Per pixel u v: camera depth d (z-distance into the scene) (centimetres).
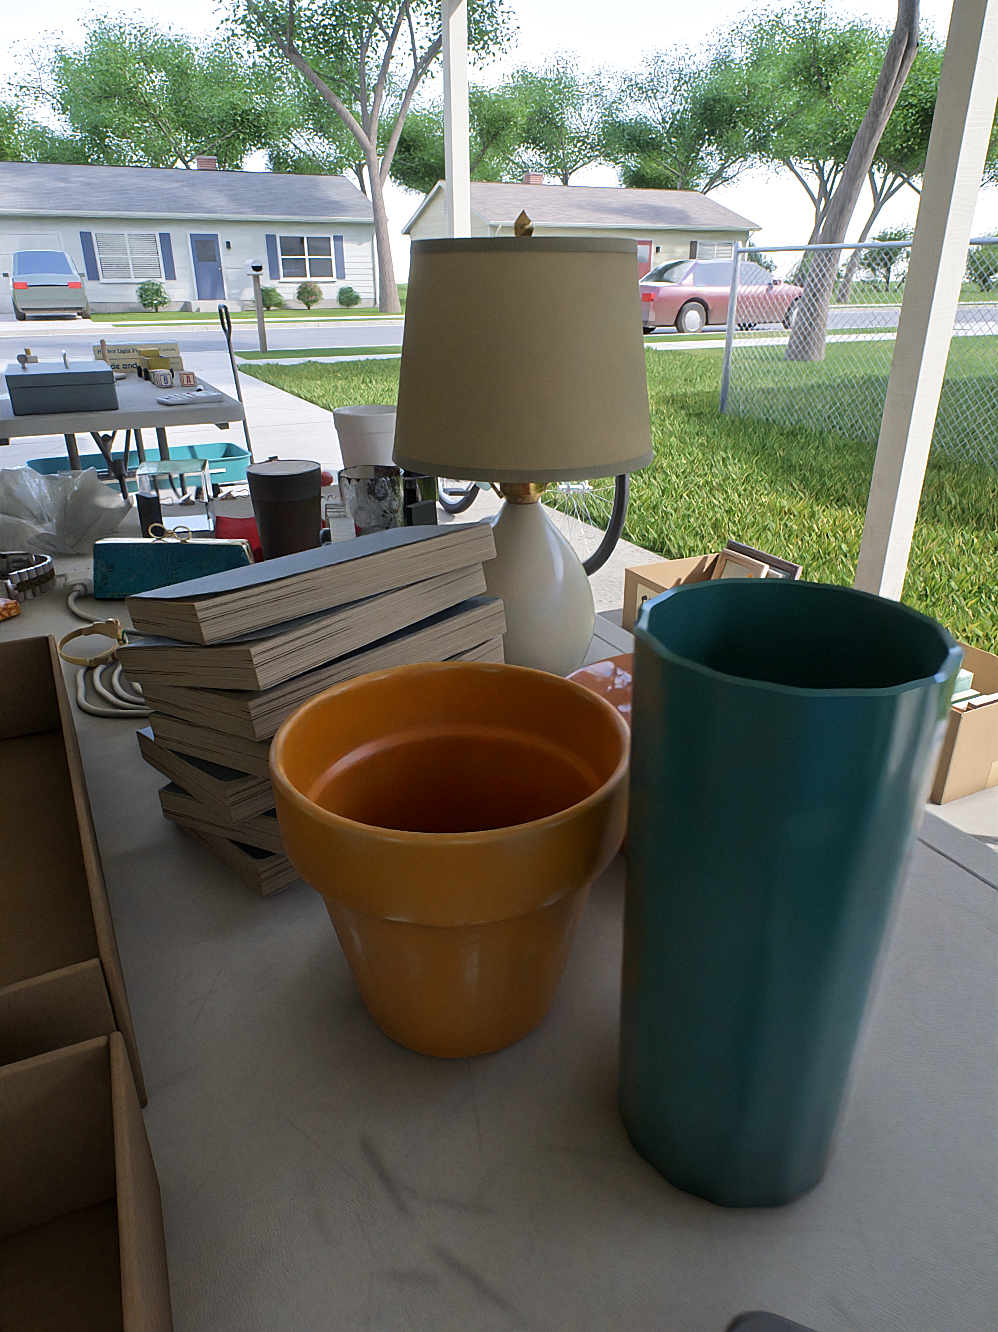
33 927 42.4
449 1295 27.6
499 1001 33.8
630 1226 29.5
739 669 30.5
